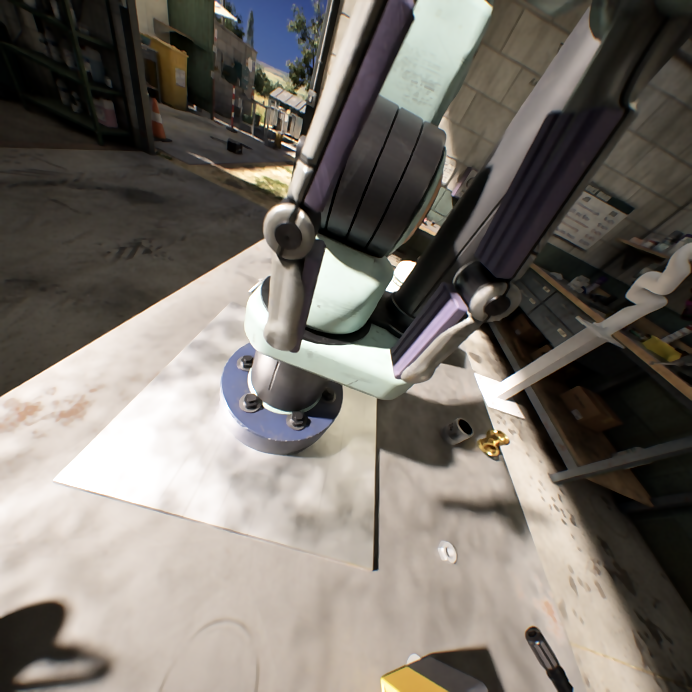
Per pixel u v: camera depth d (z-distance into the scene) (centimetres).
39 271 128.2
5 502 19.6
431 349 7.3
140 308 135.7
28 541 18.7
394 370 8.6
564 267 264.1
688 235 194.8
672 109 180.9
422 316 7.8
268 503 25.0
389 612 23.7
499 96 195.8
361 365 19.0
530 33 173.5
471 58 12.1
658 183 207.2
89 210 180.1
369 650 21.4
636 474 170.9
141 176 251.7
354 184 12.4
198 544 22.0
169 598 19.3
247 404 26.2
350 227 14.6
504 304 5.9
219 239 221.1
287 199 5.3
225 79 753.9
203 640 18.5
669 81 173.4
